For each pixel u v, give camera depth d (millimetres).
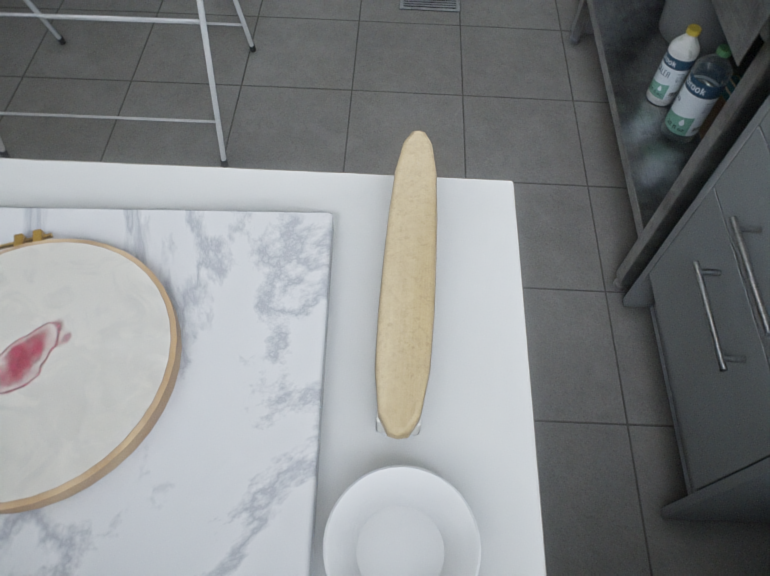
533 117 1741
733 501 1029
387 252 386
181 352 362
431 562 320
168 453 331
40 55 1830
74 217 411
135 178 456
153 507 316
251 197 449
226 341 366
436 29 1936
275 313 377
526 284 1449
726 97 1510
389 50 1877
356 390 373
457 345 391
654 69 1562
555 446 1249
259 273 391
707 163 1058
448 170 1629
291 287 387
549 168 1642
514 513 338
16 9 1943
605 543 1153
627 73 1550
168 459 329
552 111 1756
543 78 1828
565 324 1396
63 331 354
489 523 335
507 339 394
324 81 1797
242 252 400
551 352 1359
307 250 402
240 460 330
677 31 1572
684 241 1142
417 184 415
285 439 336
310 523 315
